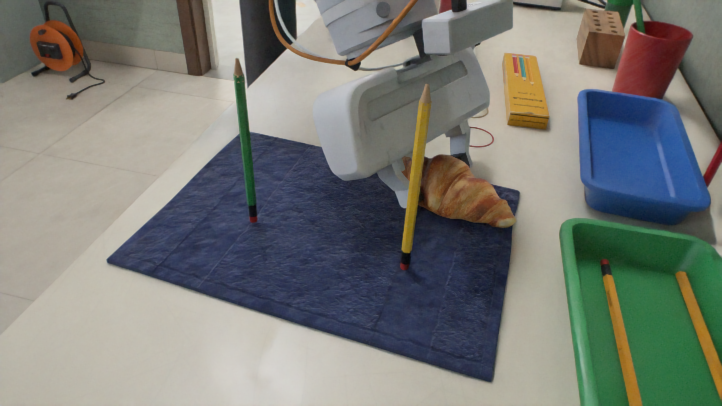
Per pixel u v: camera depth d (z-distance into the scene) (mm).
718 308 384
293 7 1421
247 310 396
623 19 982
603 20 814
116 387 341
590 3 1017
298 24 3130
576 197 527
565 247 413
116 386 342
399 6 418
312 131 612
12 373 347
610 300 404
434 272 429
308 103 667
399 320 388
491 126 637
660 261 439
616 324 385
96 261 431
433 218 485
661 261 439
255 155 559
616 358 369
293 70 746
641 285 426
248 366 357
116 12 2432
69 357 358
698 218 506
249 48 1456
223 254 437
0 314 1342
